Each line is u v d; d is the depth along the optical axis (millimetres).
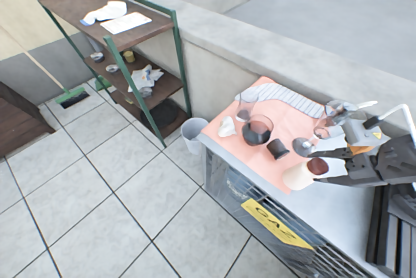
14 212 1070
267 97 545
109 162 1271
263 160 420
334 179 267
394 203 318
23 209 1080
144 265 916
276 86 576
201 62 833
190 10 859
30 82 1468
